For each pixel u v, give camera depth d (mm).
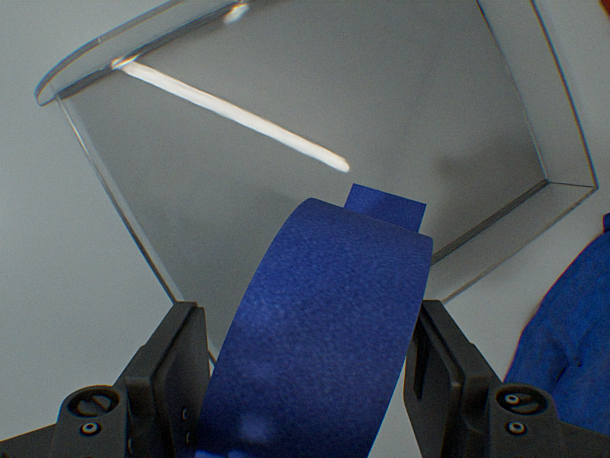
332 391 94
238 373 97
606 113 397
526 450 58
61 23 272
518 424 64
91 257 299
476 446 72
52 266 292
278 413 95
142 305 312
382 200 225
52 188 286
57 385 303
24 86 272
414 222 219
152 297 313
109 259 302
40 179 283
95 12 277
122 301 308
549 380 417
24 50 268
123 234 302
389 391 92
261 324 99
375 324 99
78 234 294
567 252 404
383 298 102
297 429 94
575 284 407
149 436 75
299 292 103
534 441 60
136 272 308
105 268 302
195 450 99
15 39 265
